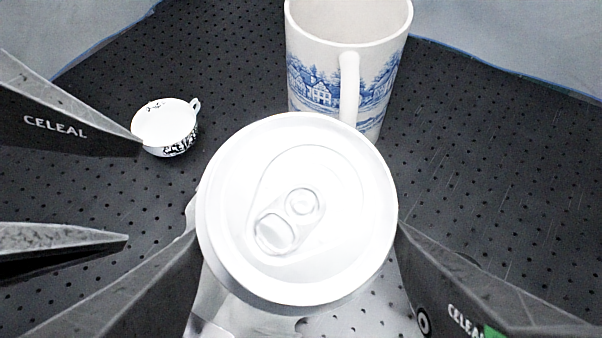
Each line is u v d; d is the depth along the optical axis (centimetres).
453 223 50.8
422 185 54.2
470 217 51.3
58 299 45.2
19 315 44.2
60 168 56.1
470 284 8.4
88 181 54.8
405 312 44.3
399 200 52.8
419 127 60.5
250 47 72.1
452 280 8.7
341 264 10.3
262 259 10.2
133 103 63.7
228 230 10.3
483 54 68.5
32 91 11.3
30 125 12.2
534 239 49.5
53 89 11.8
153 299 8.9
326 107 46.3
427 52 71.1
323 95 44.8
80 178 55.1
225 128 60.7
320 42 38.7
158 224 50.8
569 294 45.4
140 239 49.6
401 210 51.9
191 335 42.9
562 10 56.6
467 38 68.6
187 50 71.6
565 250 48.6
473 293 8.0
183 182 54.7
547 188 53.9
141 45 72.5
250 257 10.2
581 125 60.6
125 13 73.6
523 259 47.9
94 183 54.6
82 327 7.2
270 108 63.0
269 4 80.2
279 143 10.9
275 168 10.8
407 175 55.2
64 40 66.5
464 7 65.0
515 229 50.3
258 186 10.6
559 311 7.4
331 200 10.7
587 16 55.7
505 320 7.1
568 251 48.5
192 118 58.0
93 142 12.8
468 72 67.9
